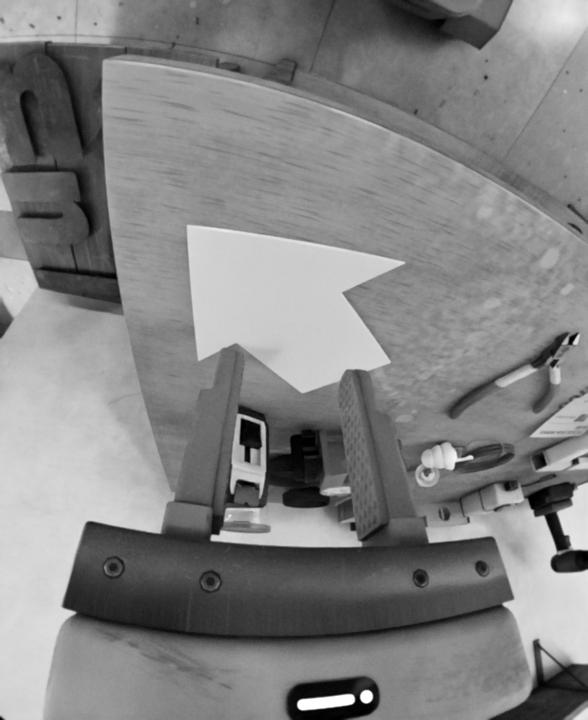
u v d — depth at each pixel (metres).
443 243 0.126
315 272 0.138
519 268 0.135
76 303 0.702
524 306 0.155
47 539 0.406
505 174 0.607
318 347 0.182
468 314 0.161
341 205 0.114
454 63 0.558
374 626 0.055
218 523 0.082
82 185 0.435
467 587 0.064
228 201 0.112
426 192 0.108
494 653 0.051
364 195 0.111
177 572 0.055
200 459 0.089
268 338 0.175
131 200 0.108
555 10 0.401
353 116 0.088
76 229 0.488
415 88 0.618
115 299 0.649
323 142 0.095
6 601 0.317
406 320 0.166
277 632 0.050
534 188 0.624
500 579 0.067
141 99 0.080
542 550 0.676
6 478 0.431
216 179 0.105
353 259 0.133
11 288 1.084
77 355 0.626
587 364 0.203
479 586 0.065
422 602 0.060
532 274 0.137
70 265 0.565
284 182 0.107
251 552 0.062
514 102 0.609
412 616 0.057
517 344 0.182
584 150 0.670
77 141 0.366
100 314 0.708
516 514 0.727
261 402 0.238
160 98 0.080
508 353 0.190
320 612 0.055
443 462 0.298
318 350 0.184
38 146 0.367
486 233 0.121
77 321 0.674
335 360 0.192
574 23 0.410
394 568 0.066
